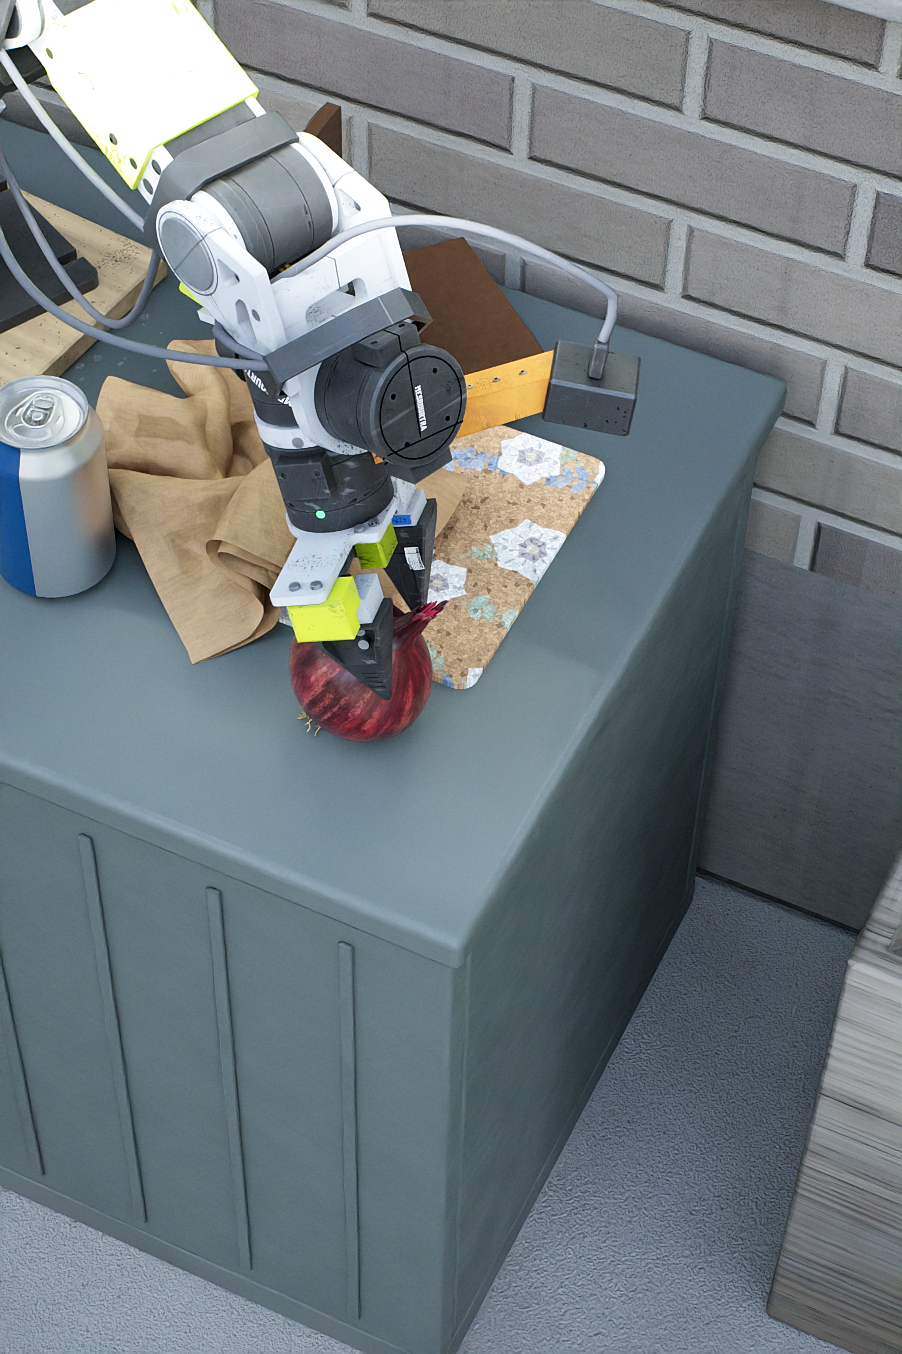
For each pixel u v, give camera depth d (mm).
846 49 1441
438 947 1344
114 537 1481
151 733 1419
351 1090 1509
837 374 1609
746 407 1583
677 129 1532
